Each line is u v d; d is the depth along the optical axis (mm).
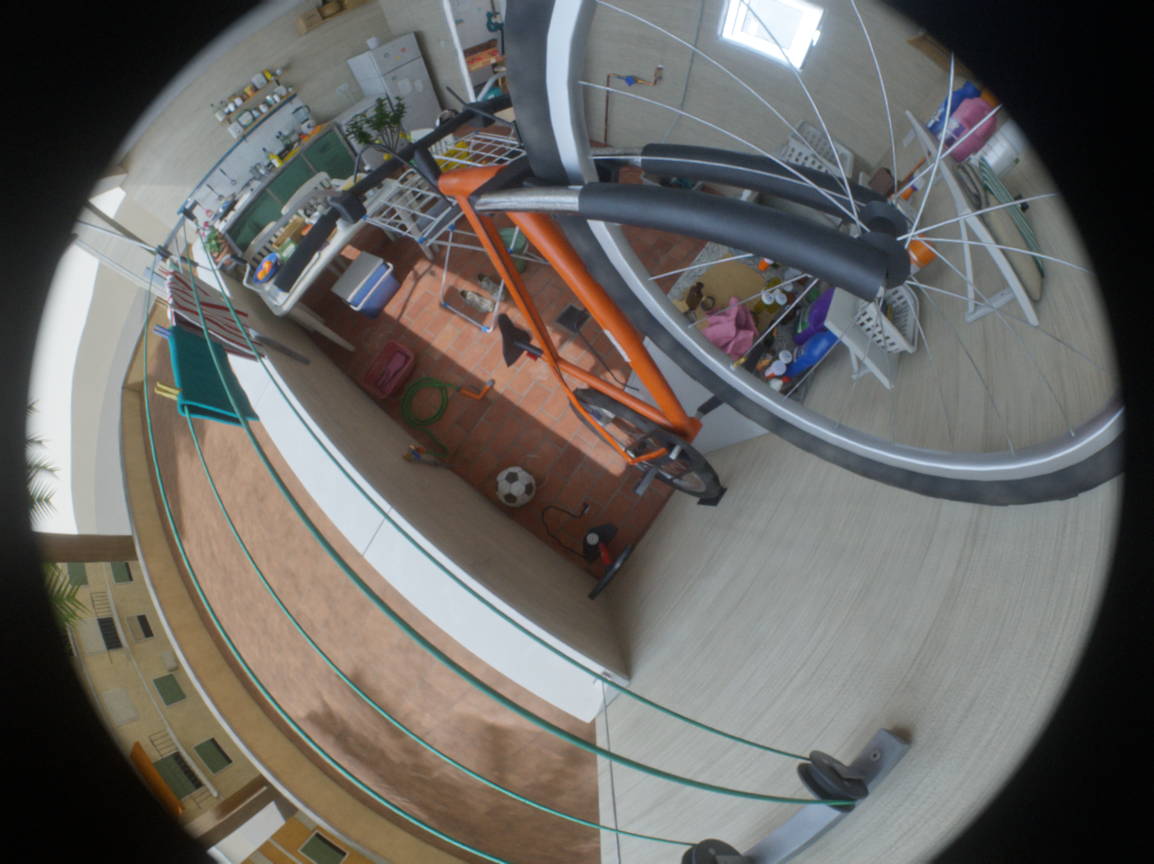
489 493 1760
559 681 690
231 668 1542
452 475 1629
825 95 673
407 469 1168
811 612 367
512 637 711
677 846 181
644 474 909
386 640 1640
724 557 749
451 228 1514
